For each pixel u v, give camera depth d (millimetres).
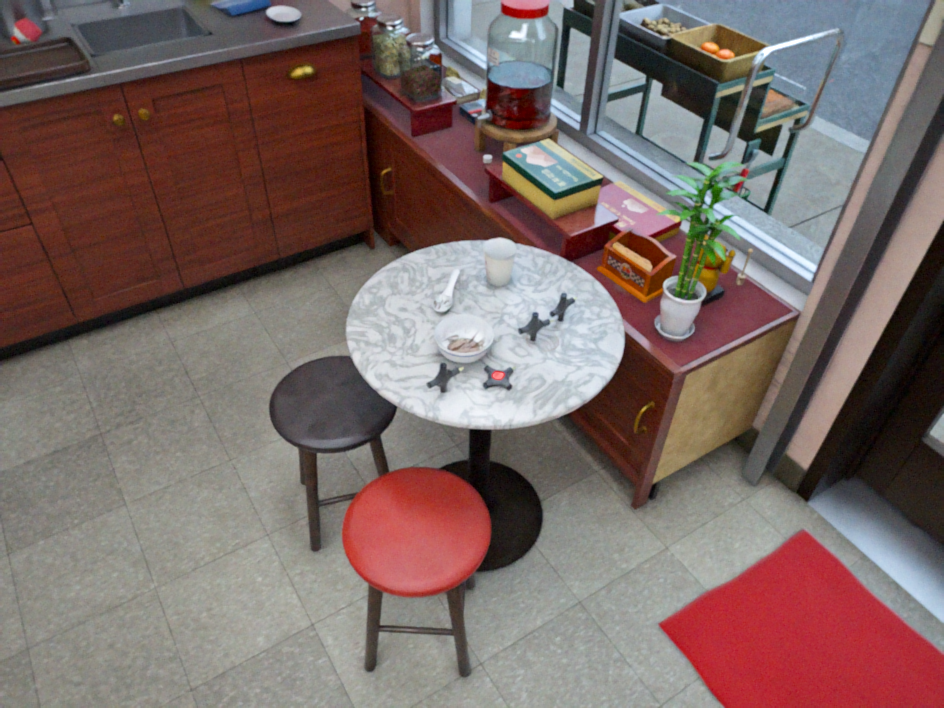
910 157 1448
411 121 2522
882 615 1886
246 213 2605
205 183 2455
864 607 1903
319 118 2529
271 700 1714
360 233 3011
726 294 1963
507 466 2210
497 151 2500
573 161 2069
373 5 2674
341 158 2671
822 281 1829
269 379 2464
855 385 1855
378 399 1794
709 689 1747
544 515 2097
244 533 2035
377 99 2770
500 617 1873
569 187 1967
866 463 2158
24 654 1779
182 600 1888
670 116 3939
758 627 1862
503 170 2130
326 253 2978
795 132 2665
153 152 2293
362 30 2696
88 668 1758
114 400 2381
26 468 2179
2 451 2222
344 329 2653
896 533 2071
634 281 1939
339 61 2445
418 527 1531
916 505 2064
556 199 1964
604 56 2334
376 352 1512
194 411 2354
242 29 2318
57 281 2373
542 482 2181
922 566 1997
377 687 1740
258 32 2303
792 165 3584
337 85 2492
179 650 1794
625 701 1729
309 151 2584
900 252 1628
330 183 2709
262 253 2731
